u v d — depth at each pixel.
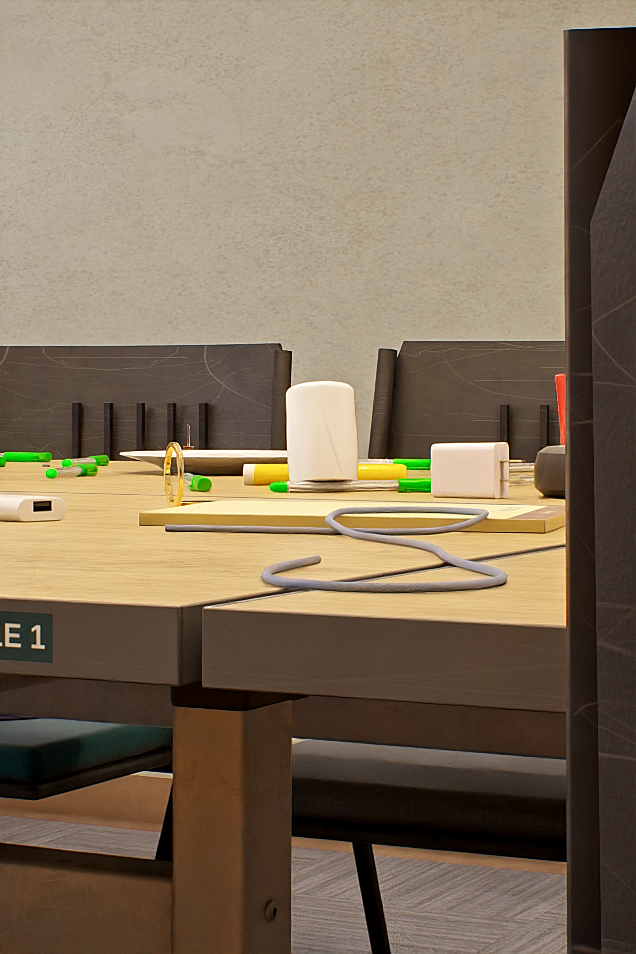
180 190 4.069
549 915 3.463
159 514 1.133
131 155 4.114
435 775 1.993
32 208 4.215
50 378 2.734
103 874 1.061
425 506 1.136
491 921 3.422
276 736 1.044
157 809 4.126
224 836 1.022
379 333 3.898
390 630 0.664
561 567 0.865
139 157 4.106
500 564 0.879
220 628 0.691
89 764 2.227
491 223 3.798
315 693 0.676
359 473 1.658
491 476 1.455
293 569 0.850
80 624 0.714
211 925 1.027
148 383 2.688
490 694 0.651
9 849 1.106
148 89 4.093
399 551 0.953
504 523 1.089
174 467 1.910
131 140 4.113
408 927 3.381
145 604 0.703
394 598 0.727
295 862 3.852
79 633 0.714
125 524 1.149
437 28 3.832
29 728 2.267
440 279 3.843
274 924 1.046
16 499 1.167
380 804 1.934
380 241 3.892
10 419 2.742
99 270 4.152
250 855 1.023
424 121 3.848
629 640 0.311
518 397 2.420
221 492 1.548
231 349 2.615
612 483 0.311
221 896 1.024
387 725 1.823
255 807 1.026
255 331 4.008
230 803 1.020
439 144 3.836
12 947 1.085
